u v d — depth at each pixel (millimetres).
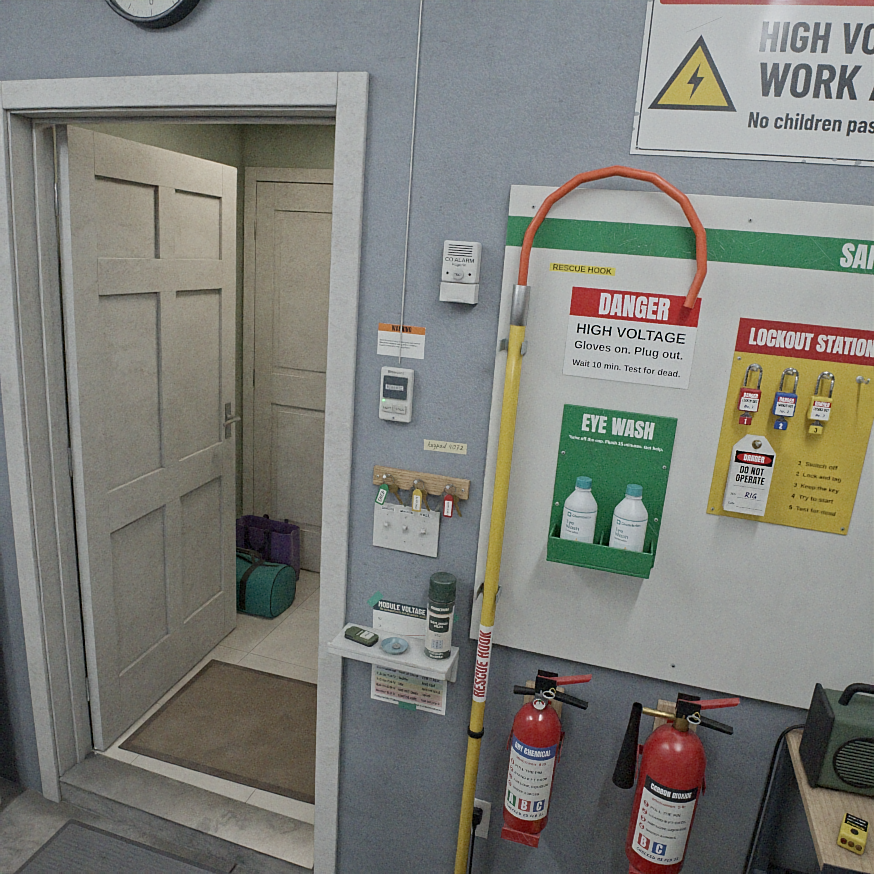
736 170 1282
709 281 1322
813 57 1202
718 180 1295
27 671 2153
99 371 2107
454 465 1576
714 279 1318
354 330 1559
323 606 1745
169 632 2674
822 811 1238
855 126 1207
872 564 1345
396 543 1656
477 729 1644
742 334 1322
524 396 1476
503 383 1484
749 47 1228
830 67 1198
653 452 1418
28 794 2256
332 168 3297
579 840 1699
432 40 1388
